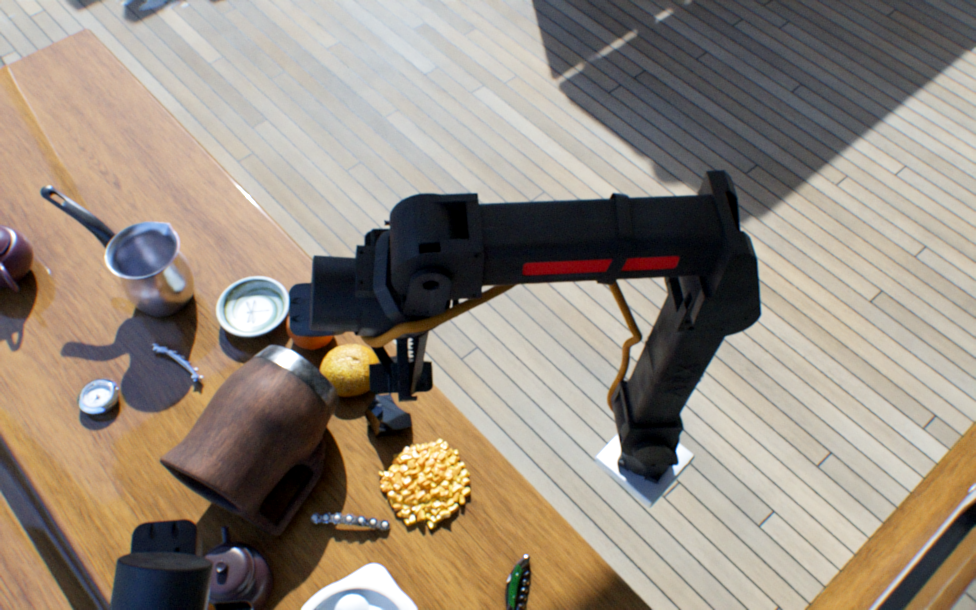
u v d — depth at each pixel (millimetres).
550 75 2715
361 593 958
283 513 1015
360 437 1087
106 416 1101
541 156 2526
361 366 1104
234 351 1155
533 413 2068
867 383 2118
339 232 2366
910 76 2722
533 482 1972
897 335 2195
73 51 1479
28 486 1113
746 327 741
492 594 981
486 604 975
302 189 2451
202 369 1139
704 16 2877
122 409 1107
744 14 2884
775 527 1917
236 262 1236
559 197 2440
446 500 1033
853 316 2225
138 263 1188
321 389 1011
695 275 700
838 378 2125
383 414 1065
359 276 692
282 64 2736
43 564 1058
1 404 1110
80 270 1226
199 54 2759
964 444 2030
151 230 1144
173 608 565
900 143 2563
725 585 1847
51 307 1192
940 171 2503
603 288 2269
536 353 2159
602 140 2562
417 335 789
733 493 1960
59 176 1323
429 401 1115
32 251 1202
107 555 1003
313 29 2829
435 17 2866
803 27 2849
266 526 994
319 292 691
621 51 2779
